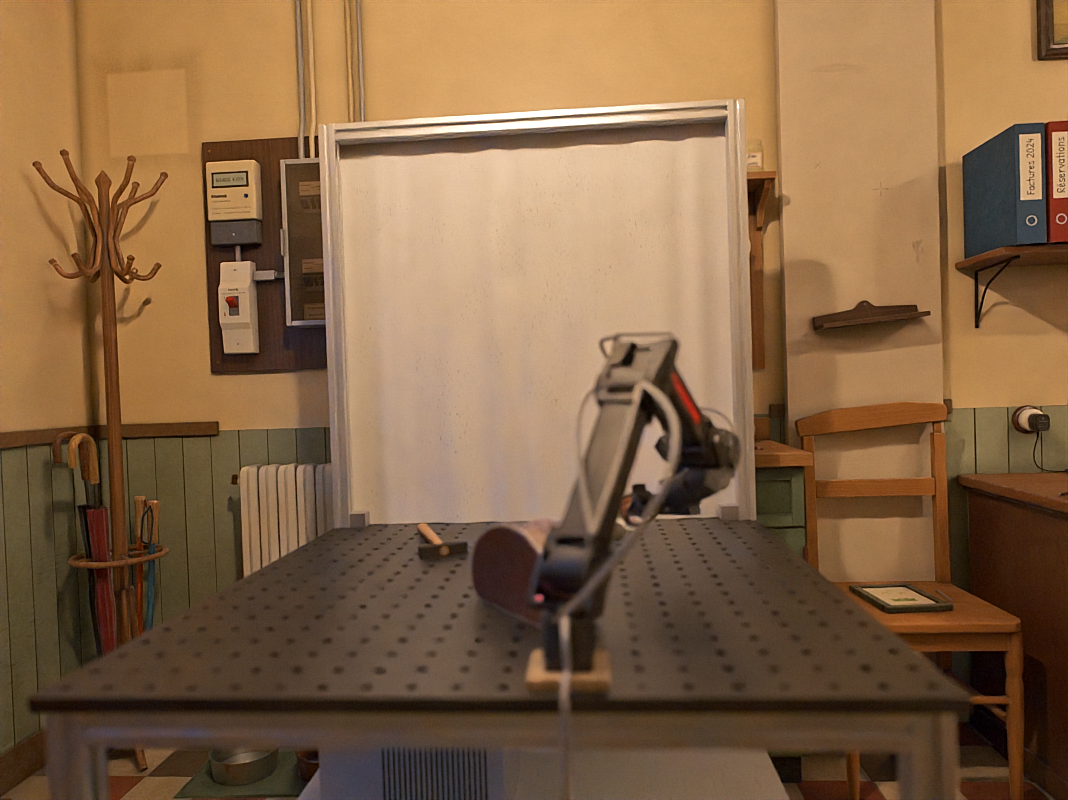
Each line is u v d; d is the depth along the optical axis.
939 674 0.827
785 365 2.290
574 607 0.815
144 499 2.384
